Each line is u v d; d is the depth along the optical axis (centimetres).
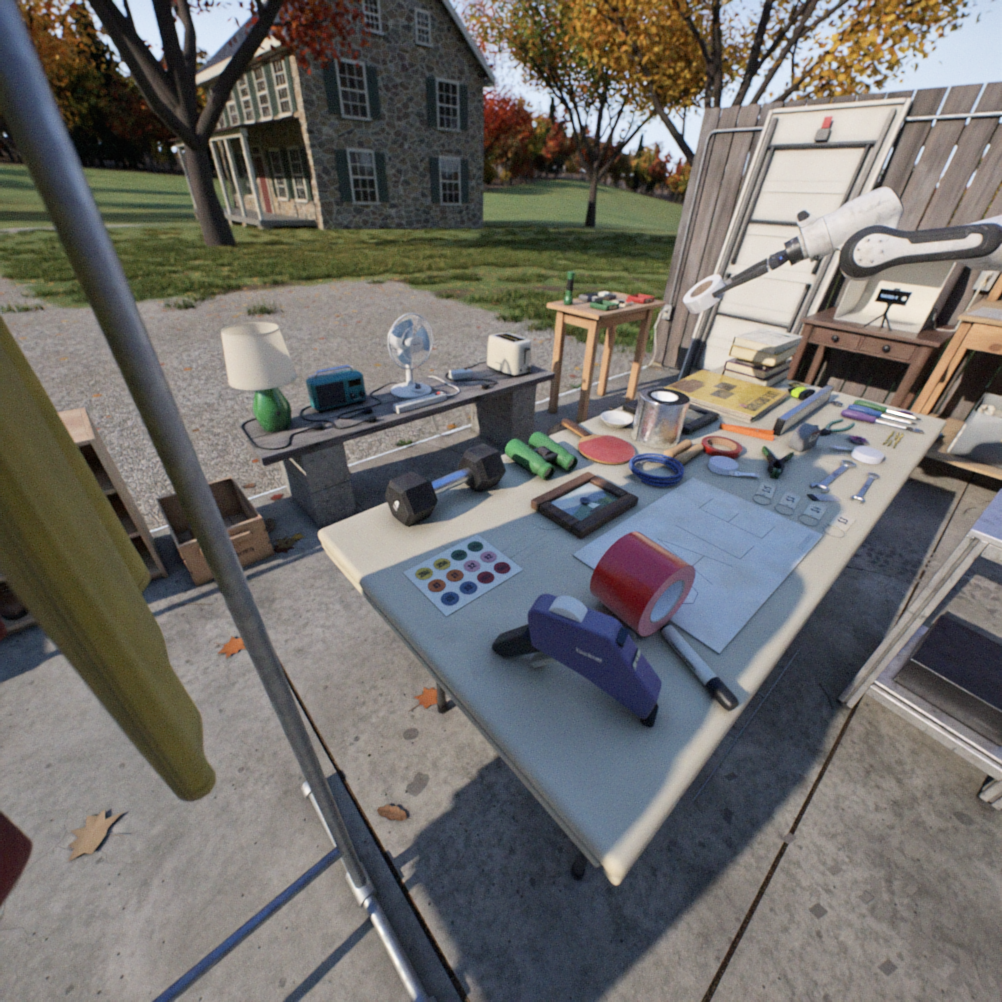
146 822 112.2
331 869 105.5
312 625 163.9
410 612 75.1
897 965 95.0
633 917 100.1
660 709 62.2
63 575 23.2
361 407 221.2
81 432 149.7
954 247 91.0
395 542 89.8
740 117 309.0
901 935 98.9
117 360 33.7
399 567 83.9
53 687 141.1
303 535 205.8
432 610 75.6
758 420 144.9
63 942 94.2
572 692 63.9
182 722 36.1
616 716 61.2
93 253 29.9
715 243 348.1
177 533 202.6
